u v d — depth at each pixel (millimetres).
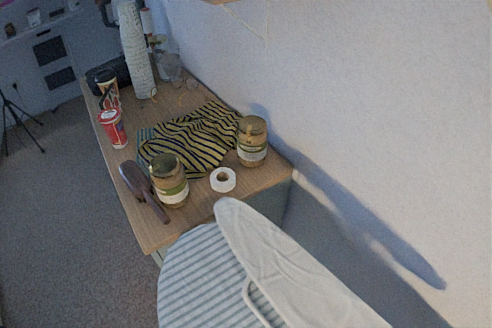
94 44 2288
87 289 1219
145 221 587
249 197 652
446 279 407
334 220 661
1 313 1045
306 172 682
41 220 1492
